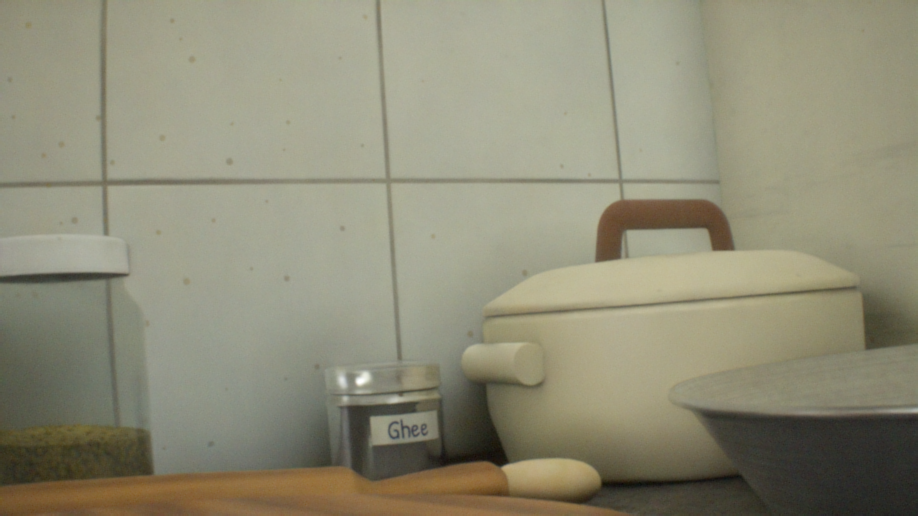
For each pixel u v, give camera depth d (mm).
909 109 679
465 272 751
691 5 877
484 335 654
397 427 610
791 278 557
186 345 655
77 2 642
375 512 308
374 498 334
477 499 320
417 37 753
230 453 660
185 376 652
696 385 468
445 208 749
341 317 705
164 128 663
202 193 670
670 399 403
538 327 586
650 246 828
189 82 673
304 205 702
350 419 616
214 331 664
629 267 584
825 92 753
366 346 711
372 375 612
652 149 840
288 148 700
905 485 297
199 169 671
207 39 681
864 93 717
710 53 874
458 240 751
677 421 543
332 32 723
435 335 735
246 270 679
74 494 385
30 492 380
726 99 858
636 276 571
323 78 717
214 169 675
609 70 828
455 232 751
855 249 732
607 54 829
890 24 689
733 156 853
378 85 735
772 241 813
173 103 667
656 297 549
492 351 602
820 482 327
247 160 686
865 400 526
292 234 696
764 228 821
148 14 664
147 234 651
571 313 573
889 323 702
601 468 566
